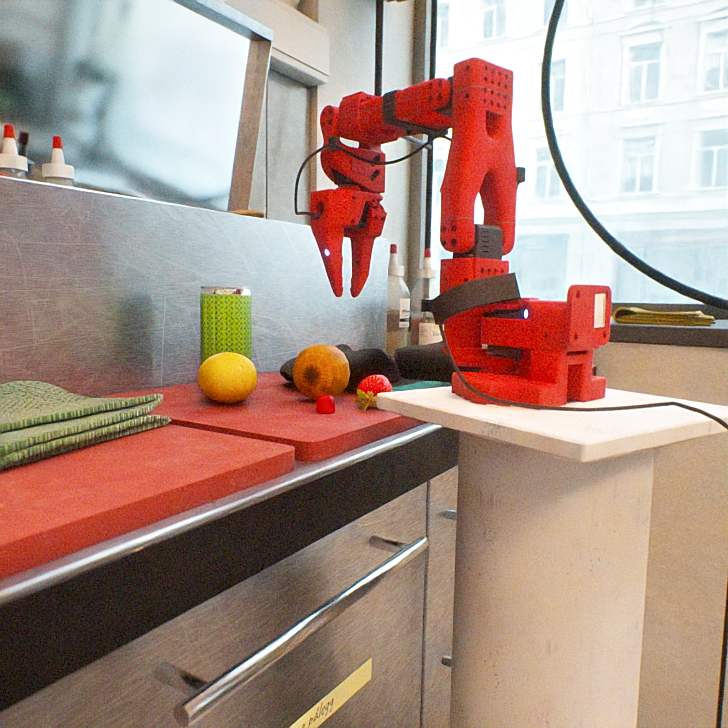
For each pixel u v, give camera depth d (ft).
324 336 3.175
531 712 1.373
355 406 1.976
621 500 1.326
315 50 4.665
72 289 1.999
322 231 1.963
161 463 1.291
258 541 1.266
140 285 2.216
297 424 1.694
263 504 1.271
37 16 2.835
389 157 5.894
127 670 1.069
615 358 3.827
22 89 2.863
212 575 1.162
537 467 1.322
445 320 1.670
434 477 1.958
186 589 1.110
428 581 2.080
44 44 2.891
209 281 2.490
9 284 1.831
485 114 1.572
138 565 1.018
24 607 0.860
